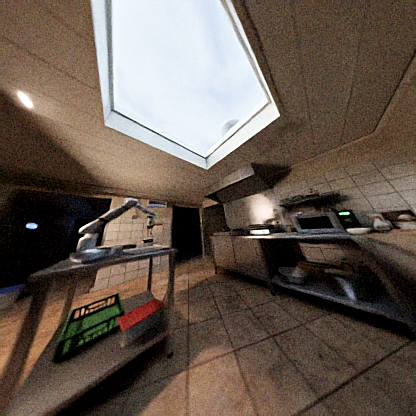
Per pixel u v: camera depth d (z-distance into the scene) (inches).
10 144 41.20
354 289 33.45
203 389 20.83
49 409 16.14
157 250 34.00
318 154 60.89
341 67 26.95
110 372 20.48
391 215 38.25
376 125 44.57
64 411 19.38
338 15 20.09
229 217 105.26
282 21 20.27
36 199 95.63
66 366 21.49
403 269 10.38
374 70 27.94
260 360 24.69
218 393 20.18
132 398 20.34
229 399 19.38
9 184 56.26
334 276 37.00
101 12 20.79
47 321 41.56
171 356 26.64
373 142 48.38
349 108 37.01
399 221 36.85
